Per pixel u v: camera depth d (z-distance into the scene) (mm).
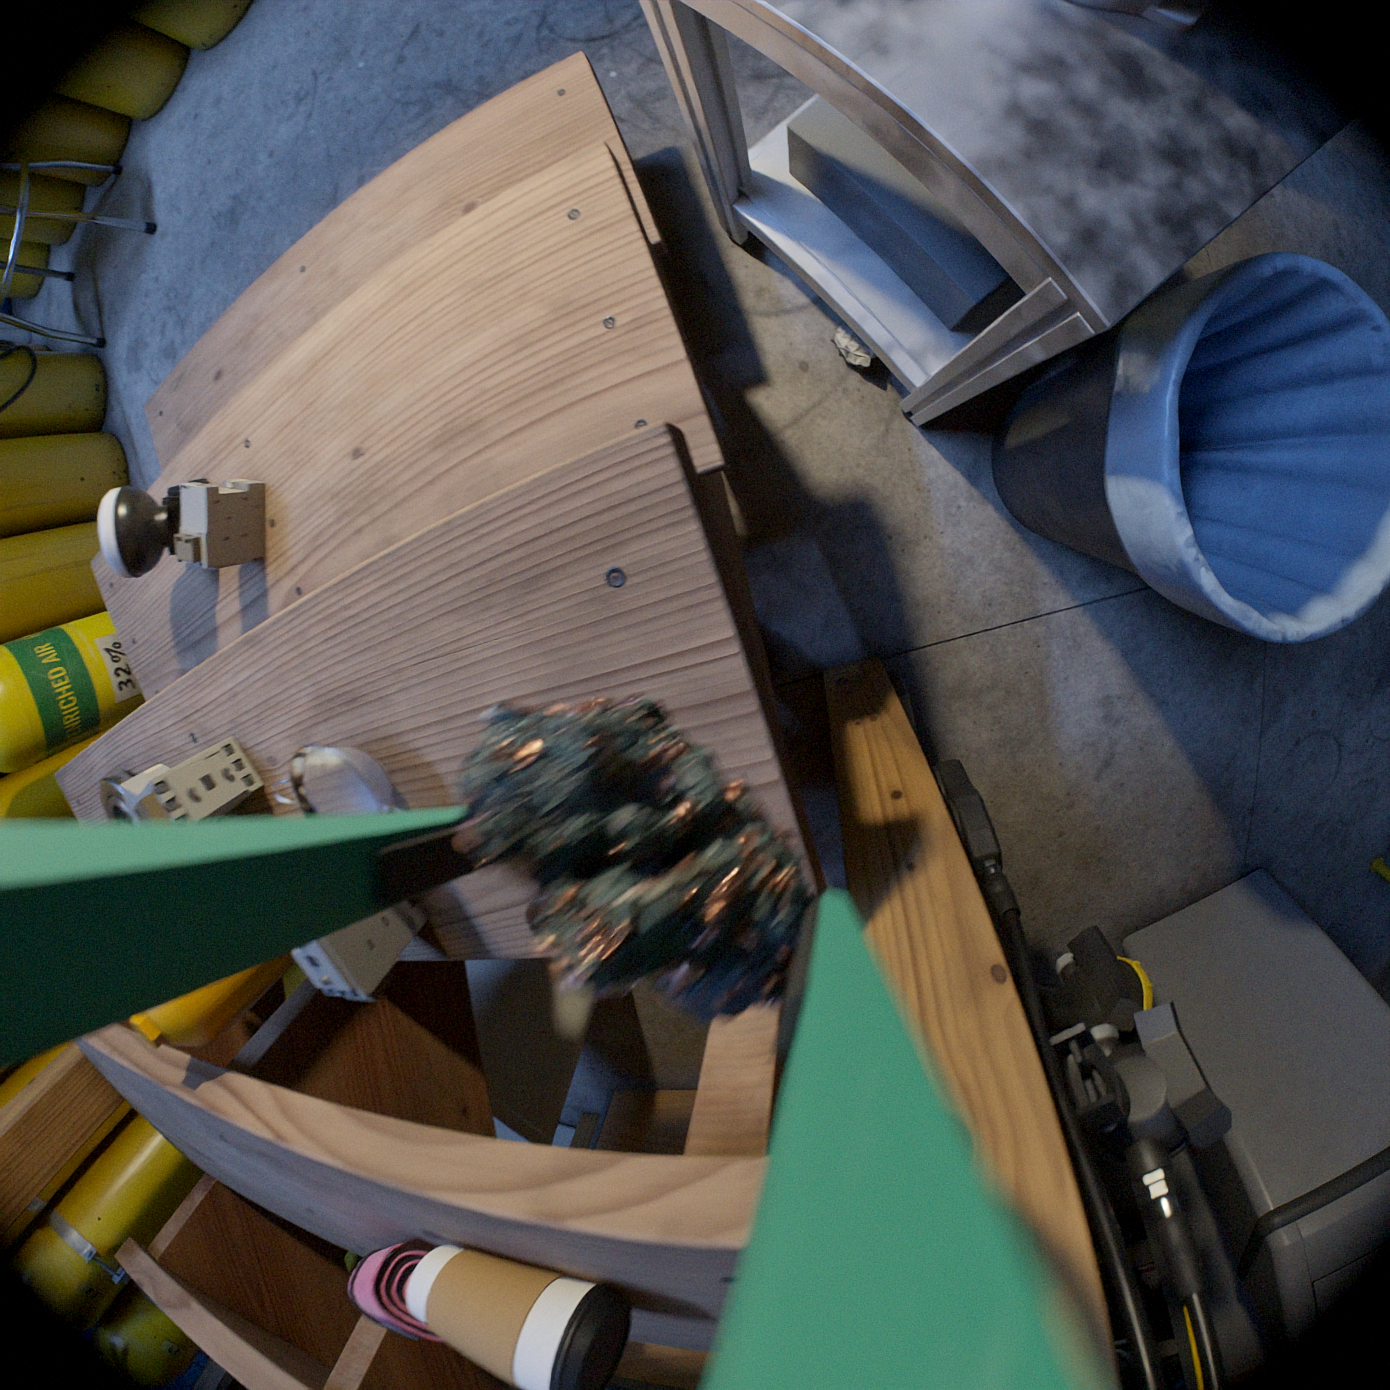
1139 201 177
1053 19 144
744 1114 211
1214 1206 868
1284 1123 430
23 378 665
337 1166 207
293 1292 452
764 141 474
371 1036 426
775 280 647
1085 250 196
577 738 70
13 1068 513
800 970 54
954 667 795
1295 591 316
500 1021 746
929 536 736
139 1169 609
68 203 661
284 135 629
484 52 551
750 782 278
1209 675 708
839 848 944
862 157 387
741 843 76
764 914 73
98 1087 409
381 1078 417
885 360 566
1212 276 230
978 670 789
